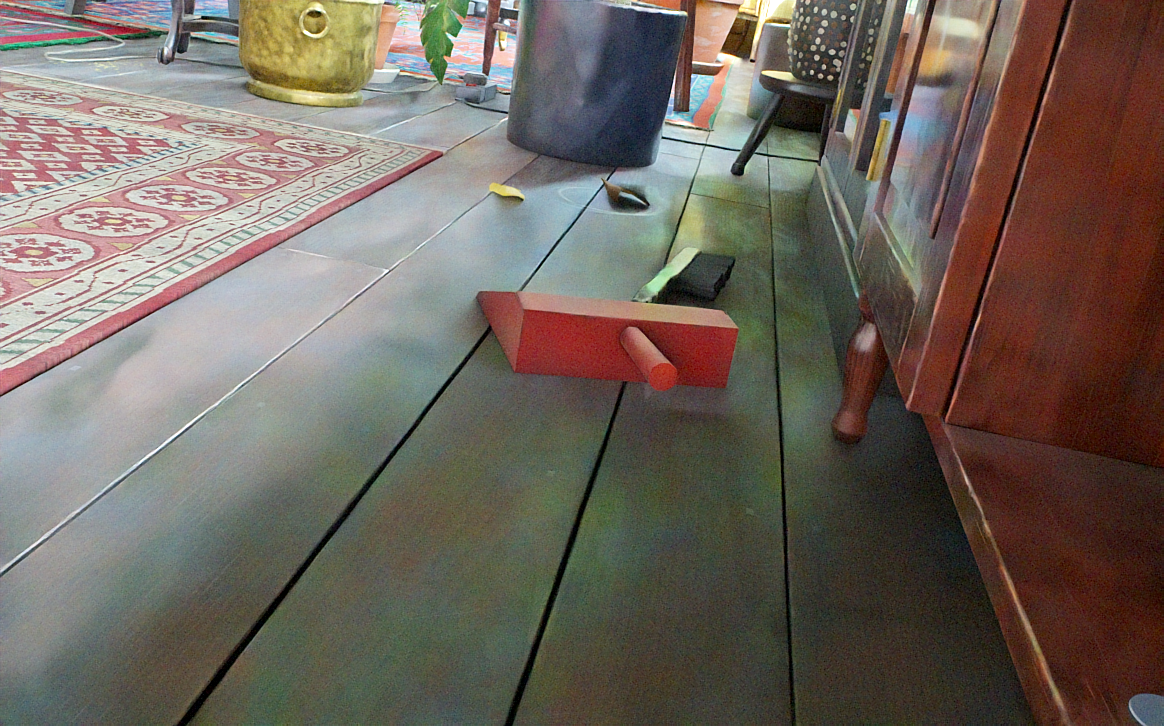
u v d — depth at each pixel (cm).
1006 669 66.6
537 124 205.3
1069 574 43.1
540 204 167.2
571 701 57.4
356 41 216.1
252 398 86.0
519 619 63.6
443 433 85.6
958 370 56.0
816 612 69.4
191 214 128.9
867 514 83.9
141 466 74.0
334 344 99.5
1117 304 53.1
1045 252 52.9
